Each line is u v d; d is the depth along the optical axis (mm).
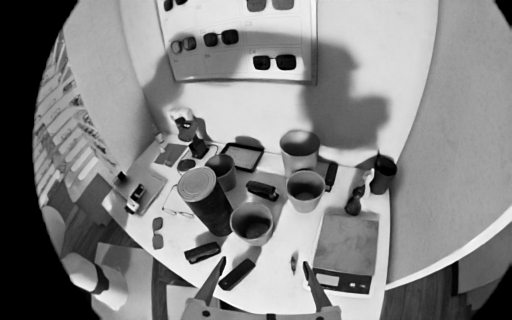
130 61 623
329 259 396
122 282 322
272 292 358
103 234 1164
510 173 92
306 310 317
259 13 390
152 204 554
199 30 457
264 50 459
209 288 130
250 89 574
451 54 234
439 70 296
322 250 416
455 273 770
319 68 464
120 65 573
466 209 171
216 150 767
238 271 367
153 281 383
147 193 576
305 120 590
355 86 464
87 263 220
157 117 846
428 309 664
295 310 319
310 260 404
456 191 210
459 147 222
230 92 604
